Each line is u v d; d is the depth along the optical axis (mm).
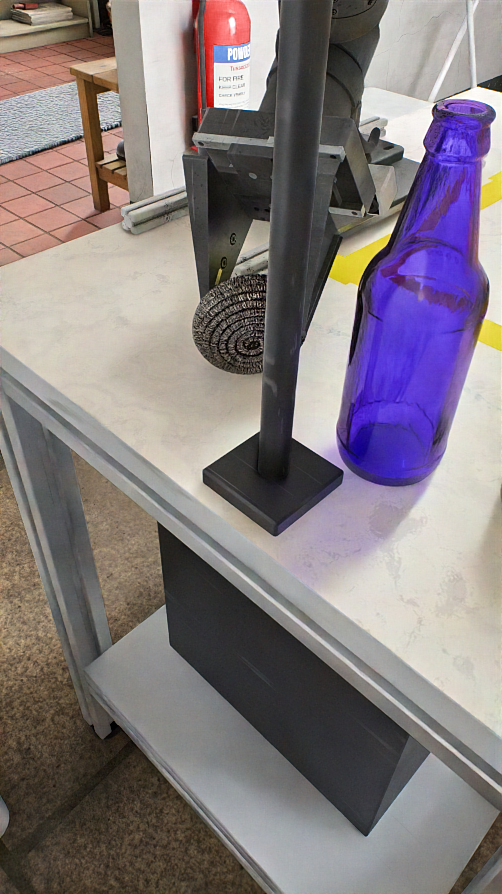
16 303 537
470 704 304
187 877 928
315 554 363
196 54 1828
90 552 775
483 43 2987
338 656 383
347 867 733
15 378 536
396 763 620
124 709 853
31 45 3998
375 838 754
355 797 721
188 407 449
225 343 439
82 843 955
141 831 967
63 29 4091
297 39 235
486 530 378
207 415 444
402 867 735
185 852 950
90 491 1442
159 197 643
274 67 419
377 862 737
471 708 303
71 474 685
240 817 766
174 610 839
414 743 639
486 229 658
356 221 607
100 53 3973
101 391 459
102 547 1334
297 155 261
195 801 797
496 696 307
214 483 387
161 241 621
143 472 425
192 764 806
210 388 465
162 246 614
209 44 1765
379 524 379
